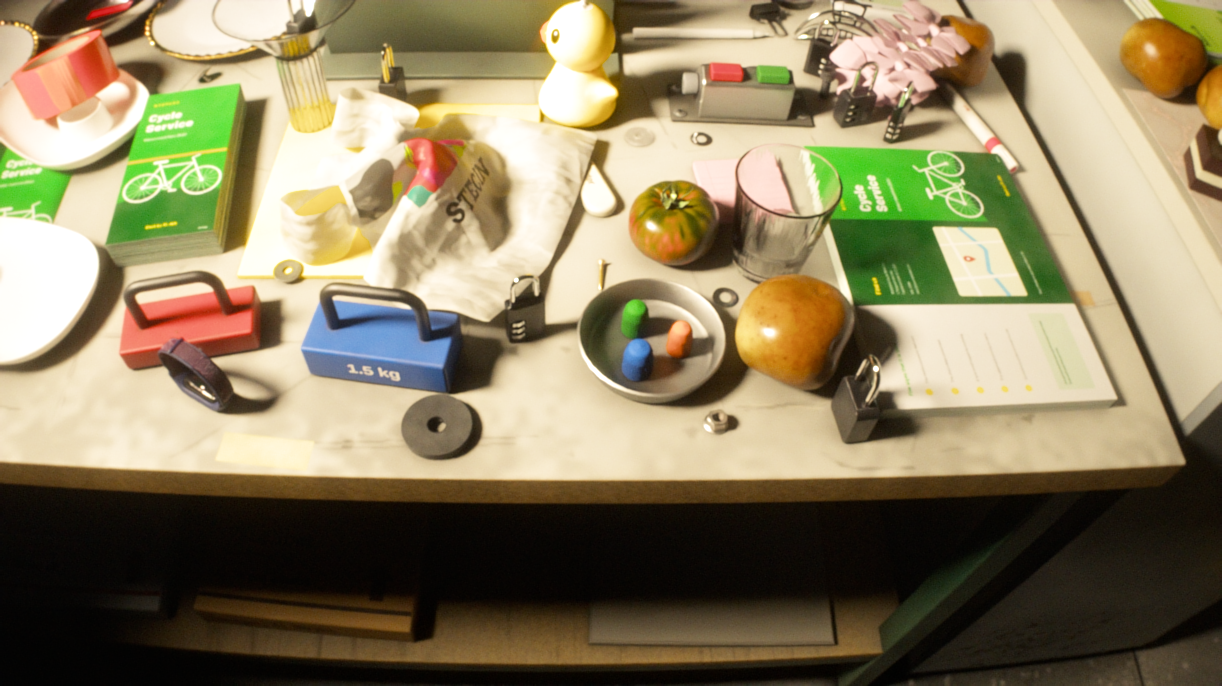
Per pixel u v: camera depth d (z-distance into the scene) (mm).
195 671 1222
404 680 1243
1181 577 966
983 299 680
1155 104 735
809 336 582
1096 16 834
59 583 1033
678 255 675
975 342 652
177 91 827
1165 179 673
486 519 1181
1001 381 629
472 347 643
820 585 1129
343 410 604
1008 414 628
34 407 588
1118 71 767
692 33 904
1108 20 832
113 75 775
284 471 571
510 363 636
